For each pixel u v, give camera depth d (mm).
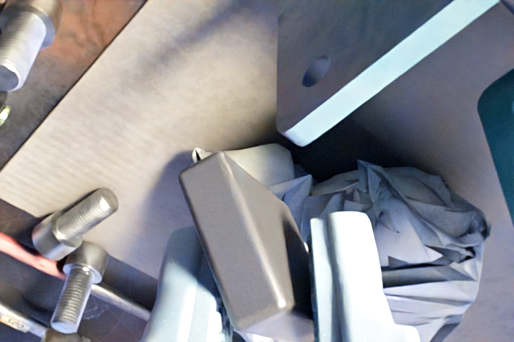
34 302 592
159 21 385
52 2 374
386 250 379
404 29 227
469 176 459
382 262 378
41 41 368
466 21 218
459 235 404
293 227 142
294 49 286
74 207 483
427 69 400
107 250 531
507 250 511
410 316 412
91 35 398
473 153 444
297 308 110
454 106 418
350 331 97
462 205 437
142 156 459
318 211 371
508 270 528
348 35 255
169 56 401
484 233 419
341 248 116
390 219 379
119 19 389
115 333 622
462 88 408
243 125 436
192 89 417
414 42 224
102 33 396
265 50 395
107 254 529
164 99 424
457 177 460
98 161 464
